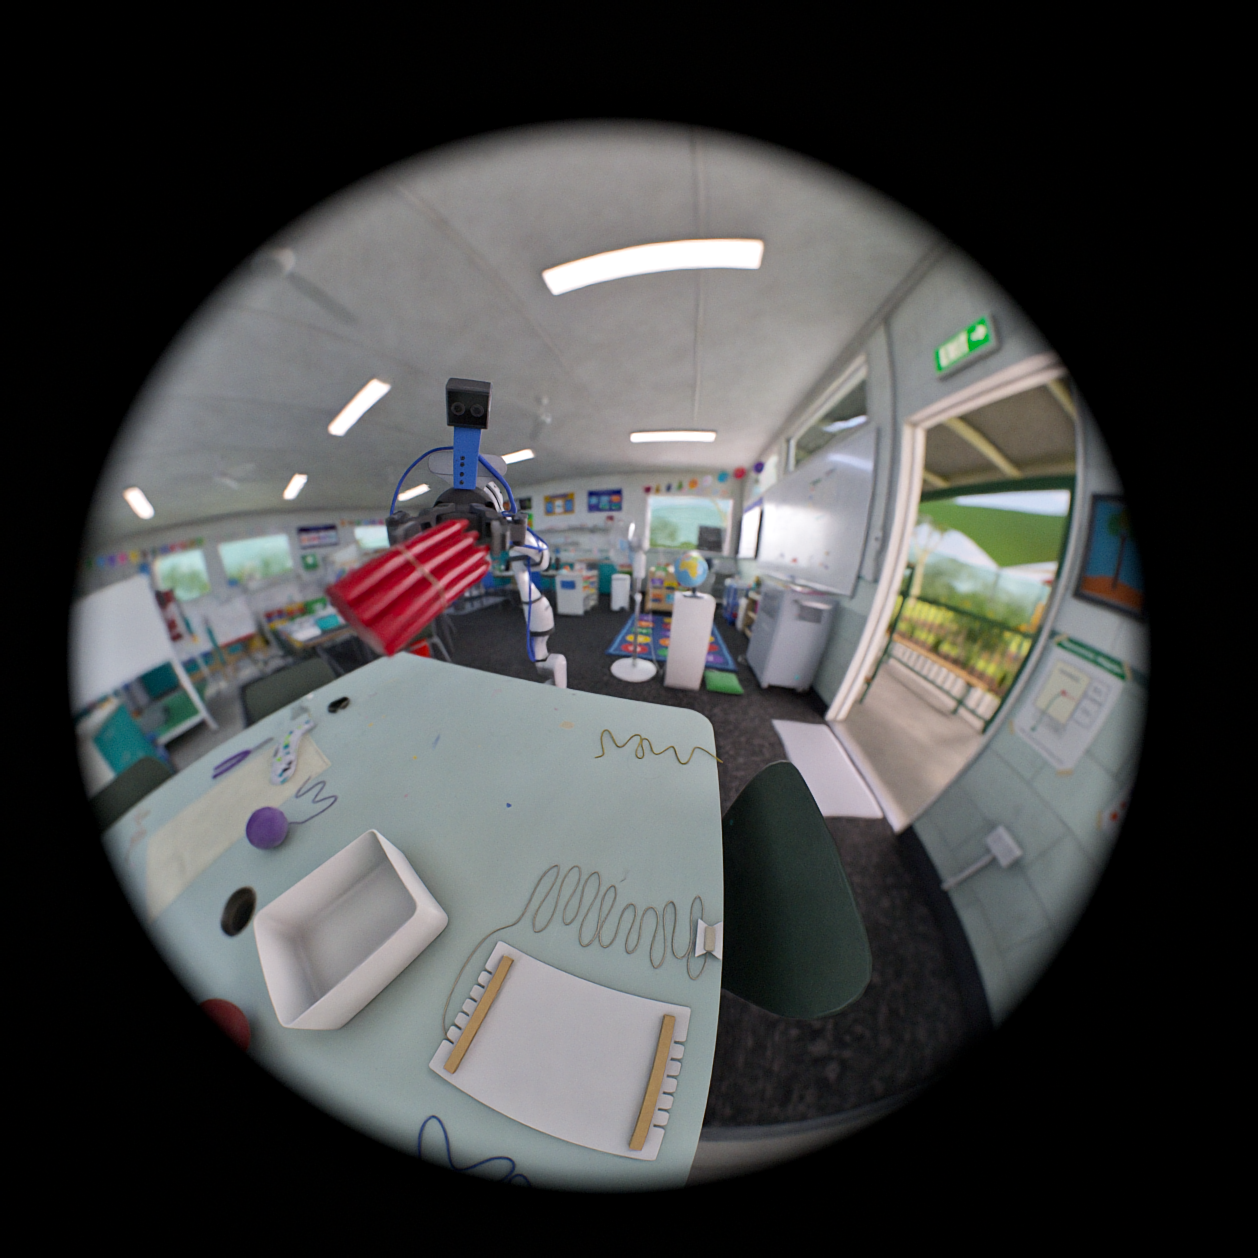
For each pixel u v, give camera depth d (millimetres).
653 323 900
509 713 504
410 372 1033
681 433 2576
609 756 404
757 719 1455
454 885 190
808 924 134
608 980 123
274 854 126
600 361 1333
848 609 1262
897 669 2089
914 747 986
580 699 564
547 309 766
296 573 3083
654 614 3889
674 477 4290
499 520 169
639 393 1800
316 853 160
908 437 555
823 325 544
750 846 287
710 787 337
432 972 103
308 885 101
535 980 117
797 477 1845
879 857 526
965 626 1881
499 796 316
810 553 1751
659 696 1736
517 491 5286
